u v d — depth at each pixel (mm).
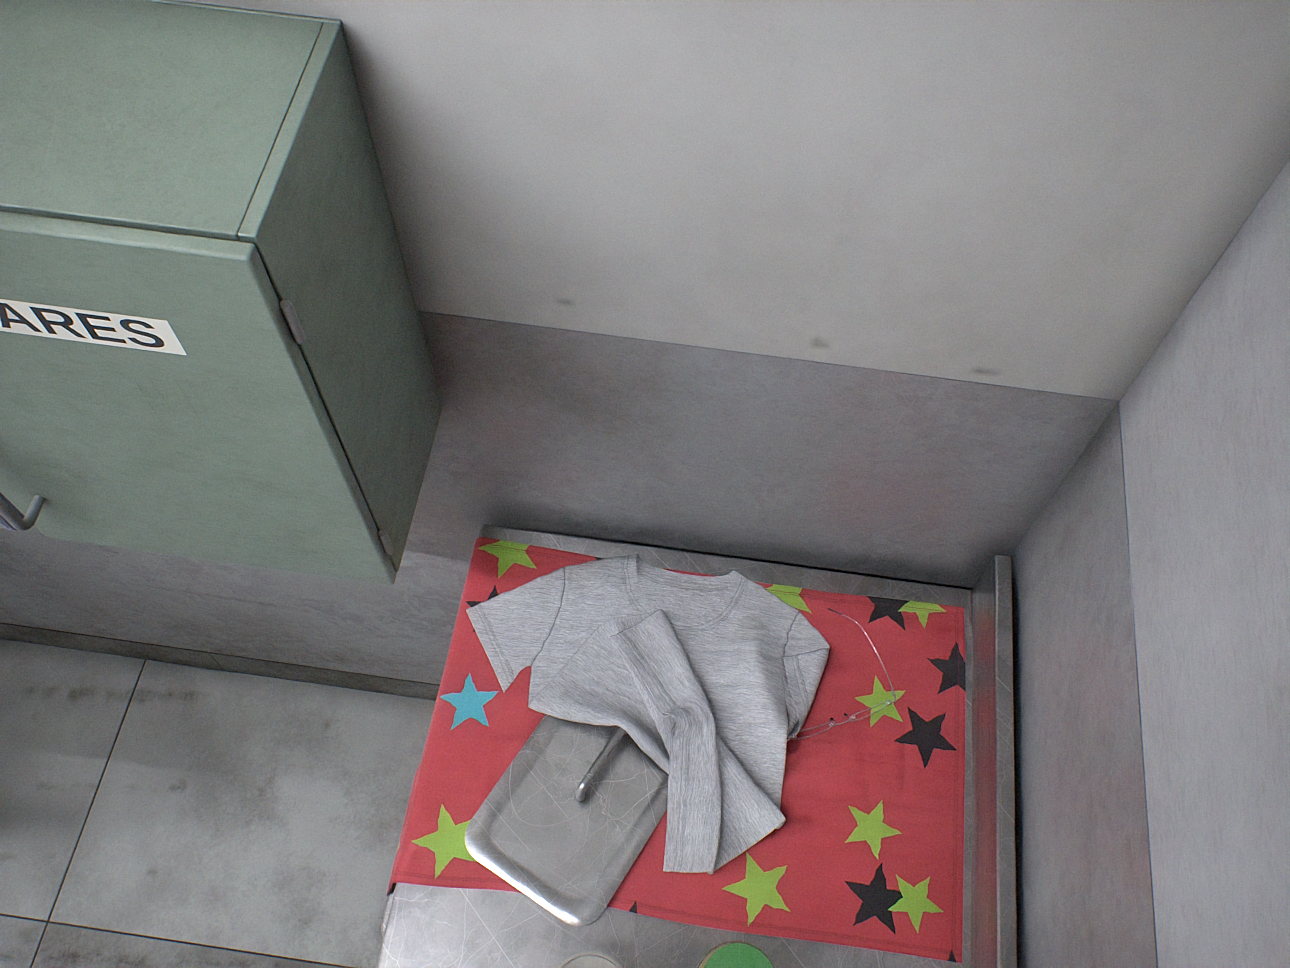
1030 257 908
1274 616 725
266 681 2198
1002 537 1317
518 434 1261
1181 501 890
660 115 832
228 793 2094
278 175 724
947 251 915
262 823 2070
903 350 1036
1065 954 1006
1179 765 832
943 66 761
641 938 1198
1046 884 1078
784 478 1266
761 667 1314
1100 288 929
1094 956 940
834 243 925
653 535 1436
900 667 1349
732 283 987
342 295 869
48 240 705
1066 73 752
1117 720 958
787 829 1255
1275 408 759
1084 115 780
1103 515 1056
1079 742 1041
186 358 805
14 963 1947
